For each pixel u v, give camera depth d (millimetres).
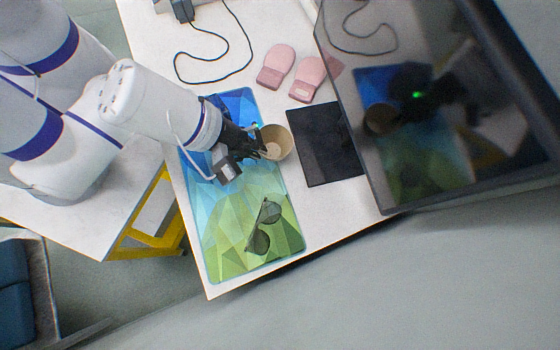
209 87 723
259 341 267
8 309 871
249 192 636
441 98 291
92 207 656
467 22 243
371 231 759
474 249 264
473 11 238
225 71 745
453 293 194
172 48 754
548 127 202
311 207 641
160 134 385
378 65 390
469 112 261
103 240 634
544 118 204
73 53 457
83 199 653
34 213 640
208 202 620
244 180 645
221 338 336
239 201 627
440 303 187
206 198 623
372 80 414
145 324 893
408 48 323
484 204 457
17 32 385
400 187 405
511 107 222
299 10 844
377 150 446
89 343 1098
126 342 665
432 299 198
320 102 740
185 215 608
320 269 514
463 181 287
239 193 633
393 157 405
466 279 207
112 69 358
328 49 546
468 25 242
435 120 306
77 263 1264
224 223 608
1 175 469
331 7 492
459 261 250
